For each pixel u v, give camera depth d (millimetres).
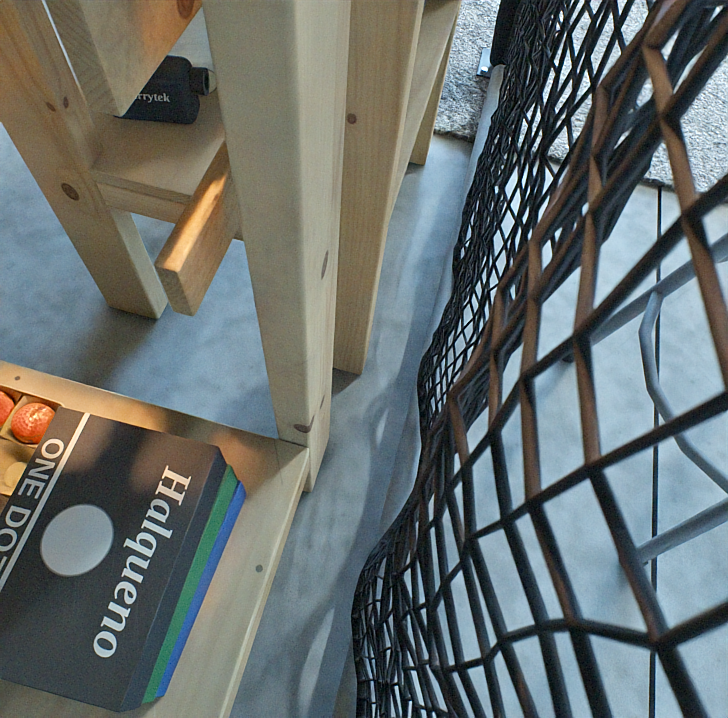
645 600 80
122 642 390
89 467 446
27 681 376
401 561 289
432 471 224
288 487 595
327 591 735
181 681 507
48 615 395
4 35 503
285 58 222
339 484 803
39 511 428
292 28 212
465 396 197
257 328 917
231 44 223
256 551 563
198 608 529
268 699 674
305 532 769
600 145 117
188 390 858
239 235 661
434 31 794
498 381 146
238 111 251
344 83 316
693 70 80
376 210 565
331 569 748
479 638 165
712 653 726
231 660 517
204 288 435
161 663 450
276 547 568
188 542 437
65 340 887
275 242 325
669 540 688
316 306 421
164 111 654
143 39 272
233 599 541
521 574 124
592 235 106
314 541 764
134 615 398
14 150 1072
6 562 410
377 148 499
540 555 772
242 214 311
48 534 421
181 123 670
